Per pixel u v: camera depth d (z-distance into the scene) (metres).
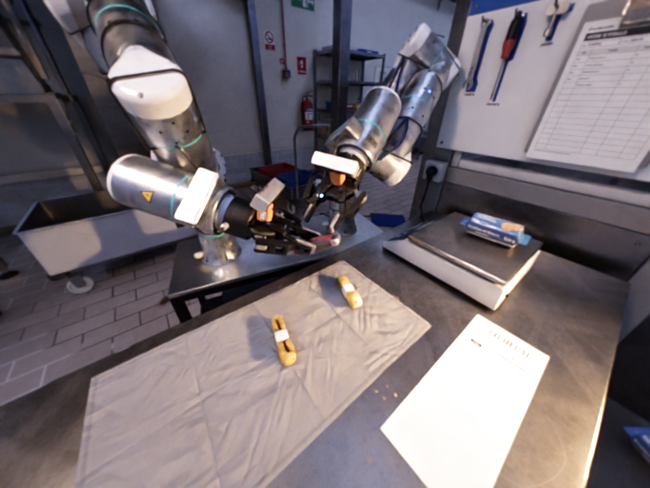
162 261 1.853
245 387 0.364
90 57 1.541
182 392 0.357
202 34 2.442
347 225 1.082
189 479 0.276
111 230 1.474
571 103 0.576
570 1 0.547
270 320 0.474
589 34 0.524
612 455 0.502
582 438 0.314
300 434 0.314
